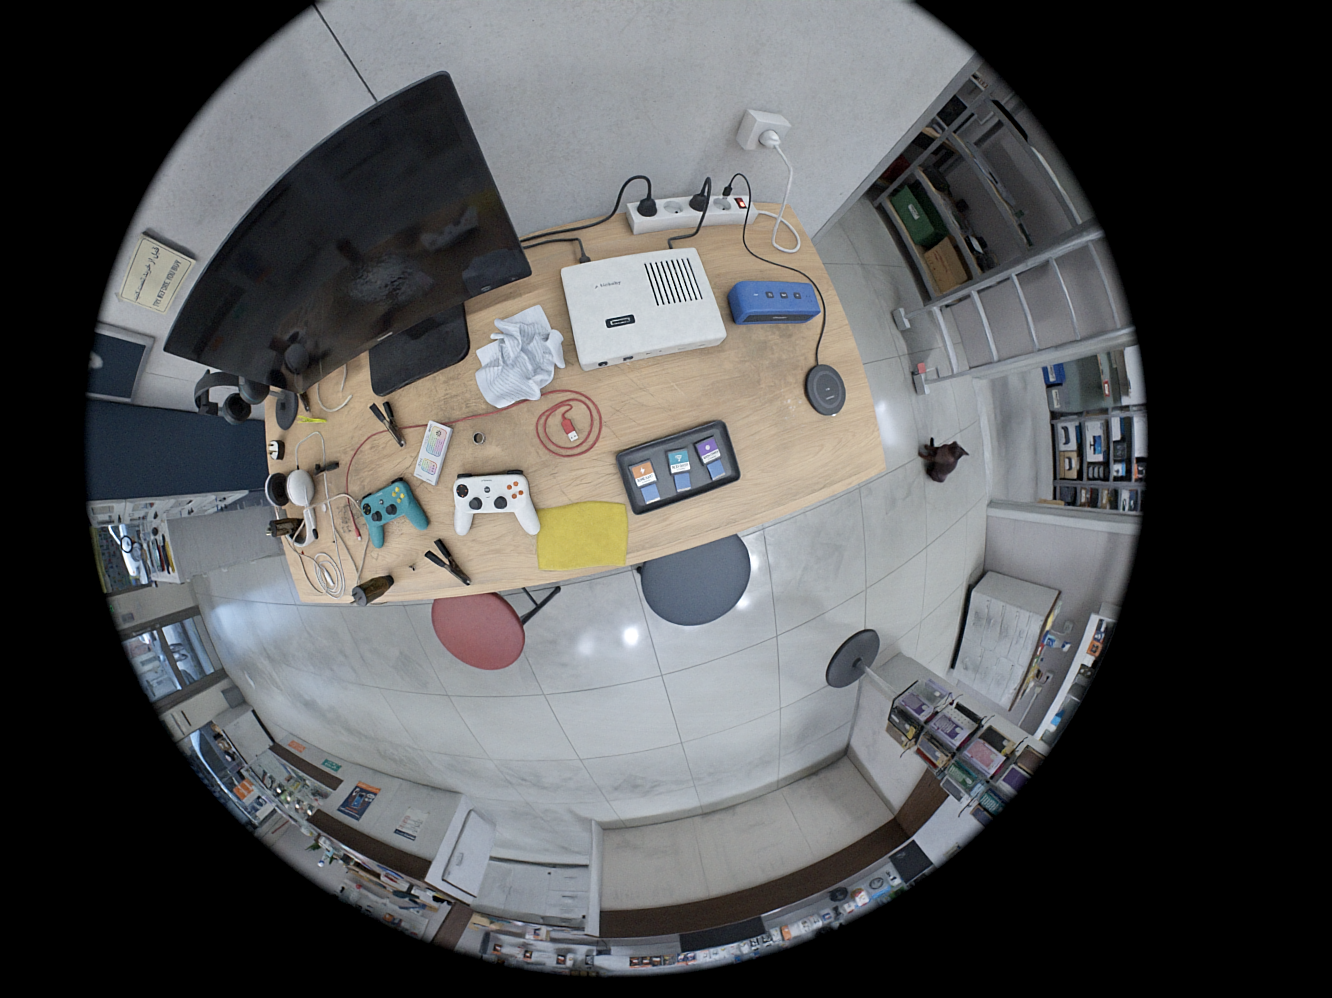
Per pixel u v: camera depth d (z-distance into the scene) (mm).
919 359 1259
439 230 266
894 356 1259
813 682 1192
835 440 499
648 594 770
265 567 1203
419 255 288
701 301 454
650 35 163
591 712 1191
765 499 495
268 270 166
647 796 1157
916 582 1210
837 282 1271
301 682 1165
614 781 1165
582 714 1190
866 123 260
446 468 496
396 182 180
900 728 583
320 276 227
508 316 506
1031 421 1252
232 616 1171
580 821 1139
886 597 1209
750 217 491
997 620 809
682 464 485
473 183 224
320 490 494
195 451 396
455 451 497
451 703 1186
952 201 777
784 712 1185
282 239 149
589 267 456
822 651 1200
